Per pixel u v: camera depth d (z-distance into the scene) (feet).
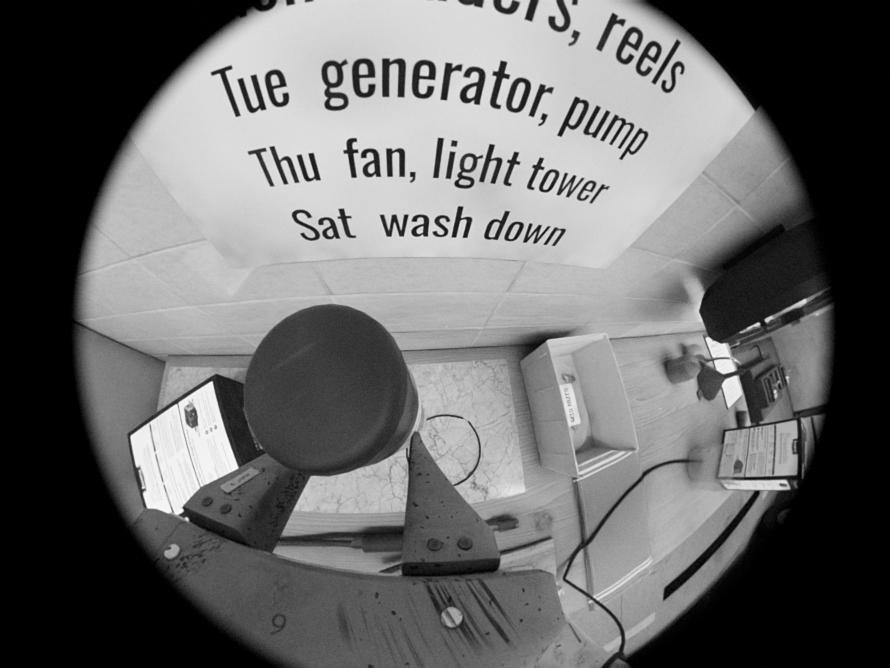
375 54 0.212
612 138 0.352
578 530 1.189
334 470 0.195
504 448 1.365
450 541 0.199
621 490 1.304
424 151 0.391
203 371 1.181
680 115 0.263
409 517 0.229
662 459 1.465
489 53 0.226
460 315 1.136
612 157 0.396
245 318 0.888
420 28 0.185
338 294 0.846
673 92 0.225
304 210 0.467
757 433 1.238
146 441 0.665
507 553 1.070
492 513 1.194
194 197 0.327
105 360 0.680
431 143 0.376
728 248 0.679
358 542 0.954
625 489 1.309
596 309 1.227
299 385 0.219
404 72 0.247
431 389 1.446
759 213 0.452
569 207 0.547
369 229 0.567
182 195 0.307
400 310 1.022
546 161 0.422
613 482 1.324
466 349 1.592
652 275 0.911
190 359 1.185
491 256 0.730
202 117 0.198
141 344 0.919
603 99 0.279
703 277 0.932
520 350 1.654
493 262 0.772
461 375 1.512
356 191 0.453
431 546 0.190
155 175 0.237
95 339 0.605
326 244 0.587
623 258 0.778
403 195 0.486
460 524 0.223
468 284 0.887
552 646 0.438
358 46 0.195
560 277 0.888
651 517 1.251
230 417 0.901
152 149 0.188
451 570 0.181
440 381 1.475
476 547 0.193
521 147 0.393
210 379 0.916
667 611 2.535
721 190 0.422
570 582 0.939
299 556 0.891
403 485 1.192
